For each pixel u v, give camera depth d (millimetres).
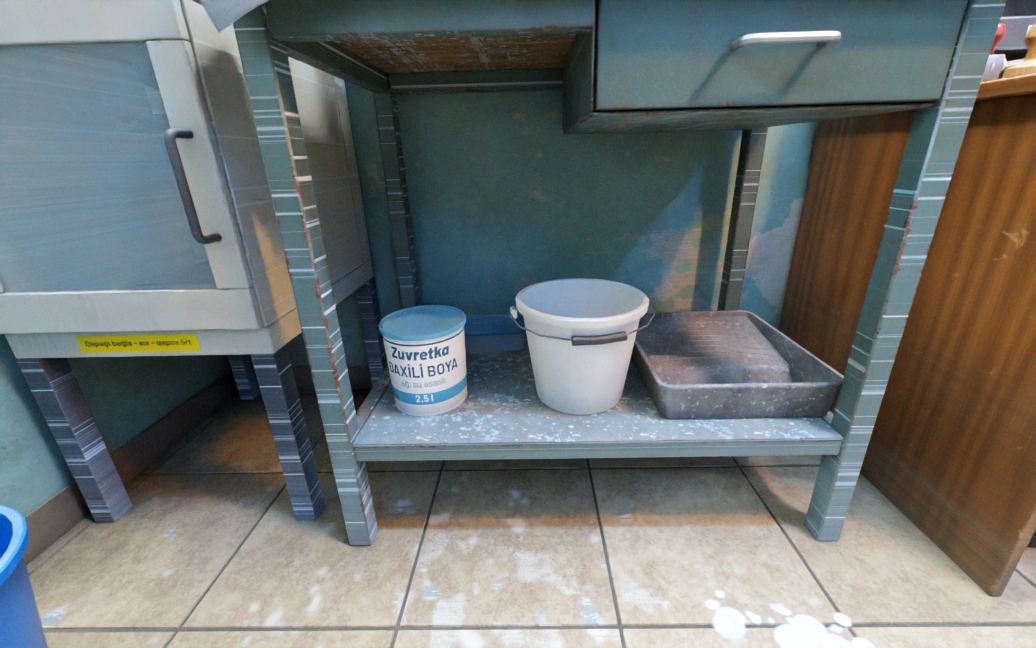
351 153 1010
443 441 687
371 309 1133
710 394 701
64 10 514
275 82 500
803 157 1046
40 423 767
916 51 482
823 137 986
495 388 840
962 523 682
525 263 1146
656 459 951
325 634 616
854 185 895
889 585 665
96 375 867
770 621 617
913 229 552
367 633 616
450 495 865
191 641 612
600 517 804
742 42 457
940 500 719
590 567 706
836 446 677
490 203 1092
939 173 527
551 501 843
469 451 687
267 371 702
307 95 813
